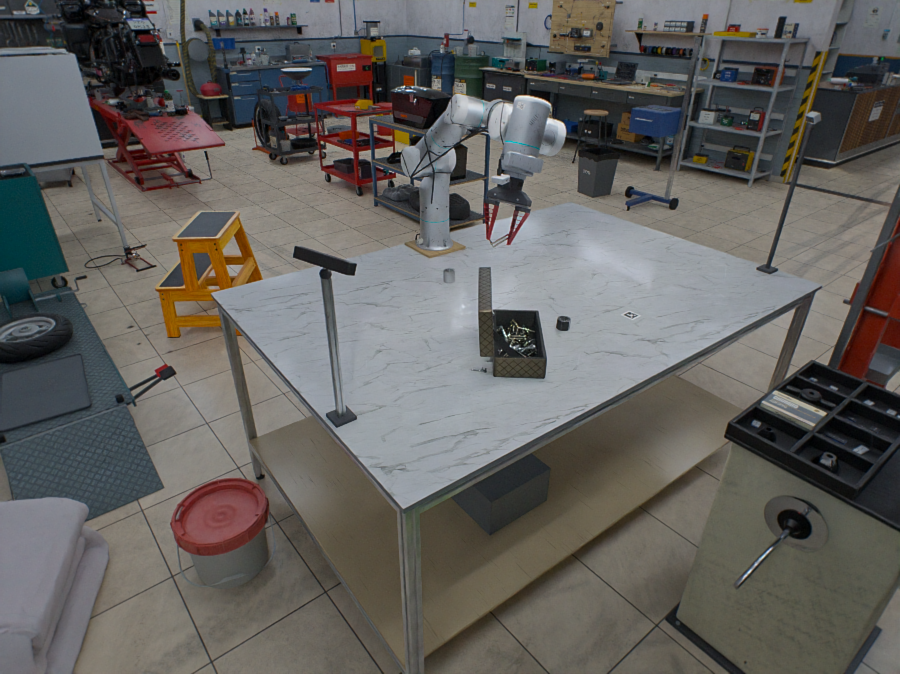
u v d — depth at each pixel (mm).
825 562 1483
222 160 7590
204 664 1854
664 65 7412
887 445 1507
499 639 1931
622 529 2334
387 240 5109
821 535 1413
